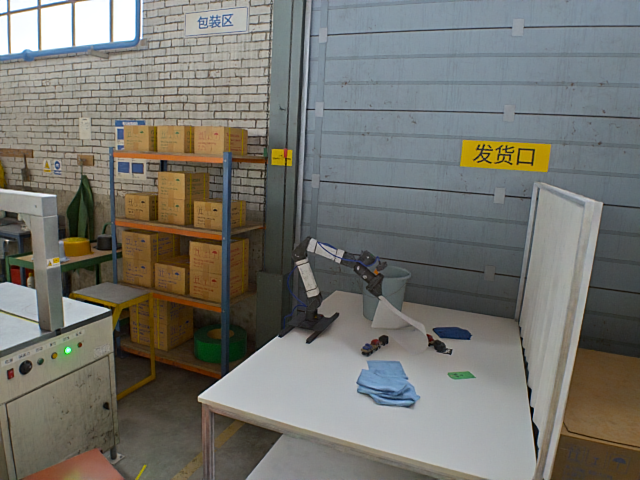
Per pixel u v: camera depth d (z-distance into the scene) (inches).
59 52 148.85
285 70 118.18
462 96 104.31
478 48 101.19
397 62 108.87
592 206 40.09
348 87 114.70
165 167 145.50
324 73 116.50
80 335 78.74
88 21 158.55
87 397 81.66
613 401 66.81
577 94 94.83
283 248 127.03
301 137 121.08
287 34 116.32
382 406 62.06
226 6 128.27
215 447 96.88
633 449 55.13
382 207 116.31
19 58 158.14
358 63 112.67
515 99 99.93
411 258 115.45
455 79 104.29
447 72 104.73
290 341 82.51
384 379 67.29
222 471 89.44
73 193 165.34
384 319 89.30
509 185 103.42
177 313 134.46
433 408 62.07
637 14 87.83
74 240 136.02
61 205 169.07
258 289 127.00
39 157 170.25
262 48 125.96
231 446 97.59
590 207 40.21
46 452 74.25
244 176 134.95
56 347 74.30
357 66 112.90
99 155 157.19
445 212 110.22
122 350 140.94
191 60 135.85
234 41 129.07
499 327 94.80
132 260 129.61
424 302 115.94
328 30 114.29
